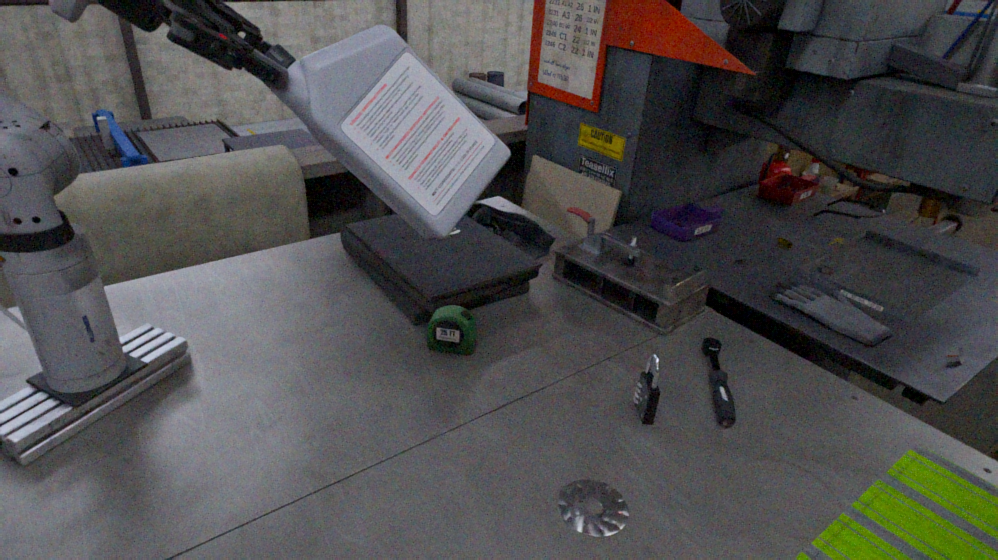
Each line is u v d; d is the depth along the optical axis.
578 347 1.002
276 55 0.616
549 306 1.110
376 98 0.649
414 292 1.048
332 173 1.558
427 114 0.673
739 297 1.270
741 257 1.434
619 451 0.802
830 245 1.514
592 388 0.912
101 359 0.788
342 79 0.633
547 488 0.743
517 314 1.082
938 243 1.553
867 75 1.232
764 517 0.719
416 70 0.665
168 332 0.920
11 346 0.941
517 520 0.700
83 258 0.734
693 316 1.092
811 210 1.714
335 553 0.653
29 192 0.656
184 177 1.360
